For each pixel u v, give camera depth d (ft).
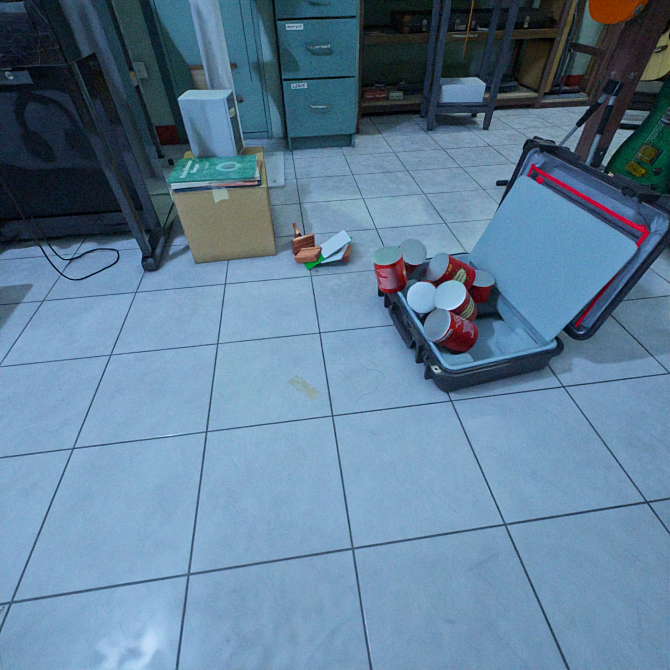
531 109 9.513
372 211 5.617
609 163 4.451
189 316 3.956
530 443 2.839
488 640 2.011
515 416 3.012
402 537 2.383
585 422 2.962
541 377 3.295
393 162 7.036
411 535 2.391
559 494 2.561
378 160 7.123
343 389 3.234
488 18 8.289
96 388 3.284
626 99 5.933
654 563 2.258
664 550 2.307
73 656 1.990
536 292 3.307
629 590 2.162
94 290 4.310
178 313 3.994
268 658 1.972
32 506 2.559
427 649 1.988
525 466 2.709
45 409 3.132
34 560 2.321
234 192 4.140
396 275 3.537
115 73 4.015
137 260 4.750
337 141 7.631
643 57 5.549
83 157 4.503
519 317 3.523
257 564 2.291
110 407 3.136
